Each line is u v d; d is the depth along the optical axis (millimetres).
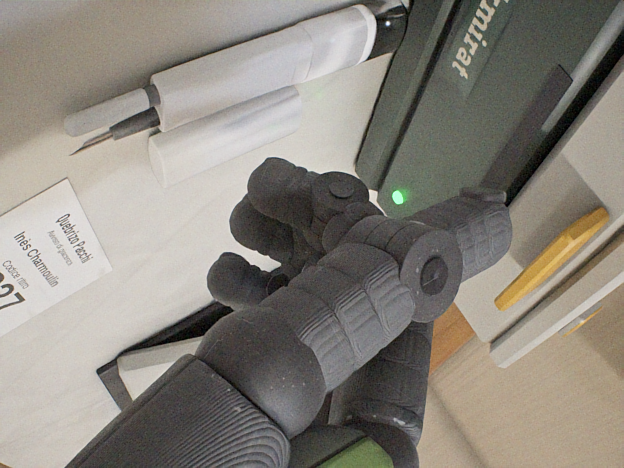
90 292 286
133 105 183
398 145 297
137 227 264
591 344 779
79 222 232
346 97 275
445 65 234
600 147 190
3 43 143
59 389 362
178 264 319
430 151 272
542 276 218
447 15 223
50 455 463
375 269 109
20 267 231
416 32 240
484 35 208
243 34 199
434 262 114
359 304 107
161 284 327
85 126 177
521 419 1017
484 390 1084
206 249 324
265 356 98
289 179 155
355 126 305
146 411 94
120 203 240
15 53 148
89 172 212
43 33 149
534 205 232
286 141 278
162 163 213
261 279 182
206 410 93
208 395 94
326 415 161
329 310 105
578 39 174
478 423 1159
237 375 97
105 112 179
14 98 161
